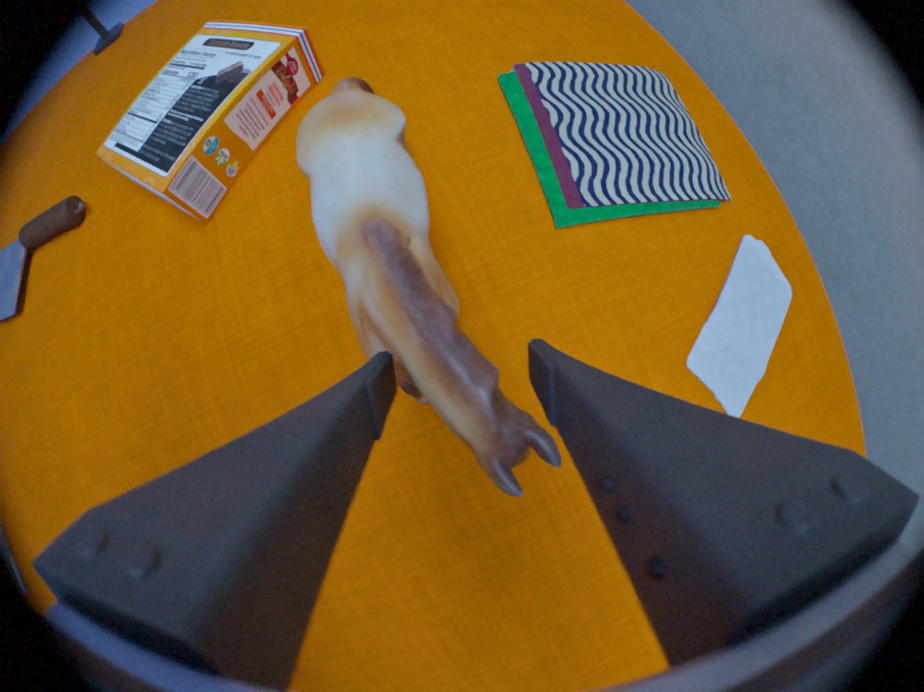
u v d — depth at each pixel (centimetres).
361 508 21.9
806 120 28.7
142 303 22.8
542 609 21.4
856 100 20.1
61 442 20.6
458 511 22.2
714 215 25.8
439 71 26.4
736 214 26.0
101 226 23.5
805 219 36.7
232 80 19.2
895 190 20.6
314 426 5.5
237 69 19.4
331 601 20.9
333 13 27.4
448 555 21.8
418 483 22.3
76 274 22.8
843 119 23.3
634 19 29.1
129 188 24.1
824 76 22.5
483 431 8.2
